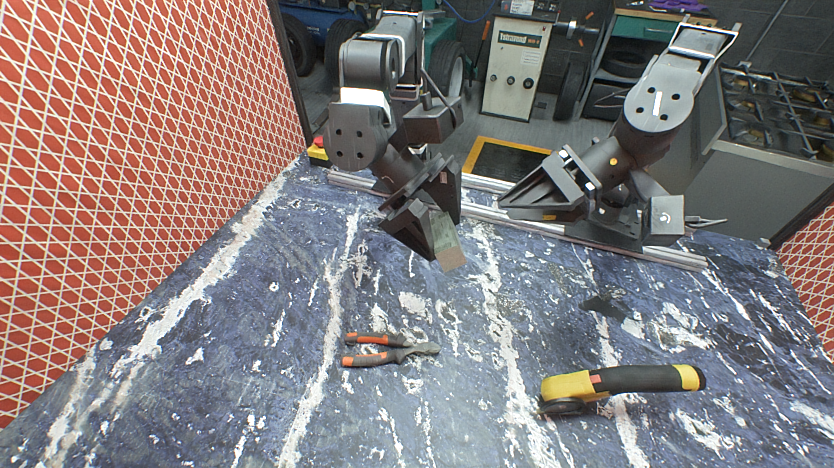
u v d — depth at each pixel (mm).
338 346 665
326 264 804
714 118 1374
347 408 589
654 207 374
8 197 490
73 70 524
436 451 549
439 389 616
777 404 618
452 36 3125
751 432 584
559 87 3460
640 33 2524
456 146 2770
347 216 919
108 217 620
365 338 658
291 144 1061
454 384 623
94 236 606
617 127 380
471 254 841
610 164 406
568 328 709
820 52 2667
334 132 360
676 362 666
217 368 628
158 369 623
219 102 781
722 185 1397
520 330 702
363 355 634
